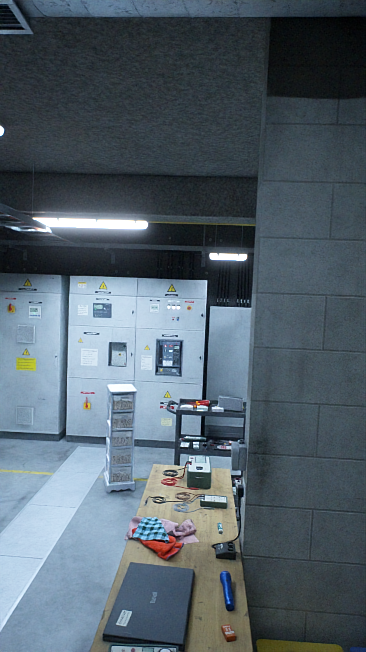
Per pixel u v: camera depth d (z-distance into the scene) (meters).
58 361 5.053
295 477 1.598
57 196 3.830
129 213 3.800
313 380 1.570
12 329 5.063
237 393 5.353
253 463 1.605
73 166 3.610
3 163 3.605
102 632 1.231
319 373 1.567
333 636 1.629
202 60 1.940
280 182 1.531
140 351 4.982
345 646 1.629
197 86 2.177
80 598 2.500
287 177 1.529
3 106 2.502
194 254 5.331
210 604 1.362
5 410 5.134
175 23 1.688
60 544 3.034
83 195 3.815
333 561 1.610
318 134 1.512
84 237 5.558
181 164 3.440
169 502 2.036
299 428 1.585
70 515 3.435
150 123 2.660
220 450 3.522
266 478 1.605
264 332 1.570
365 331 1.547
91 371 5.035
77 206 3.825
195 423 4.997
